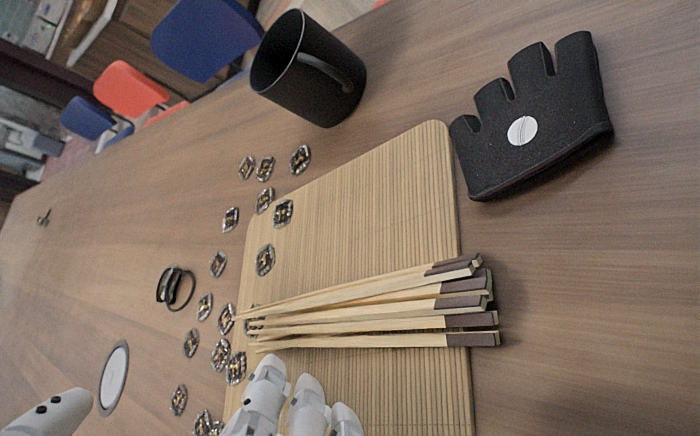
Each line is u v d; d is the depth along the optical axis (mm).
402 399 303
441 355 292
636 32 270
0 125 7760
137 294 713
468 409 268
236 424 134
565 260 259
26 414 128
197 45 1367
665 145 240
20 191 5147
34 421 125
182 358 545
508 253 285
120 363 674
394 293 315
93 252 972
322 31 418
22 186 5160
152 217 773
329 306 358
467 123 324
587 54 273
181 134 798
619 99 265
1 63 5187
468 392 271
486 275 279
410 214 348
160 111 4350
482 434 262
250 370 433
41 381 958
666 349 213
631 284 231
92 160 1276
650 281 226
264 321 411
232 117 662
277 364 201
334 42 426
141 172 899
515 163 283
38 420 126
